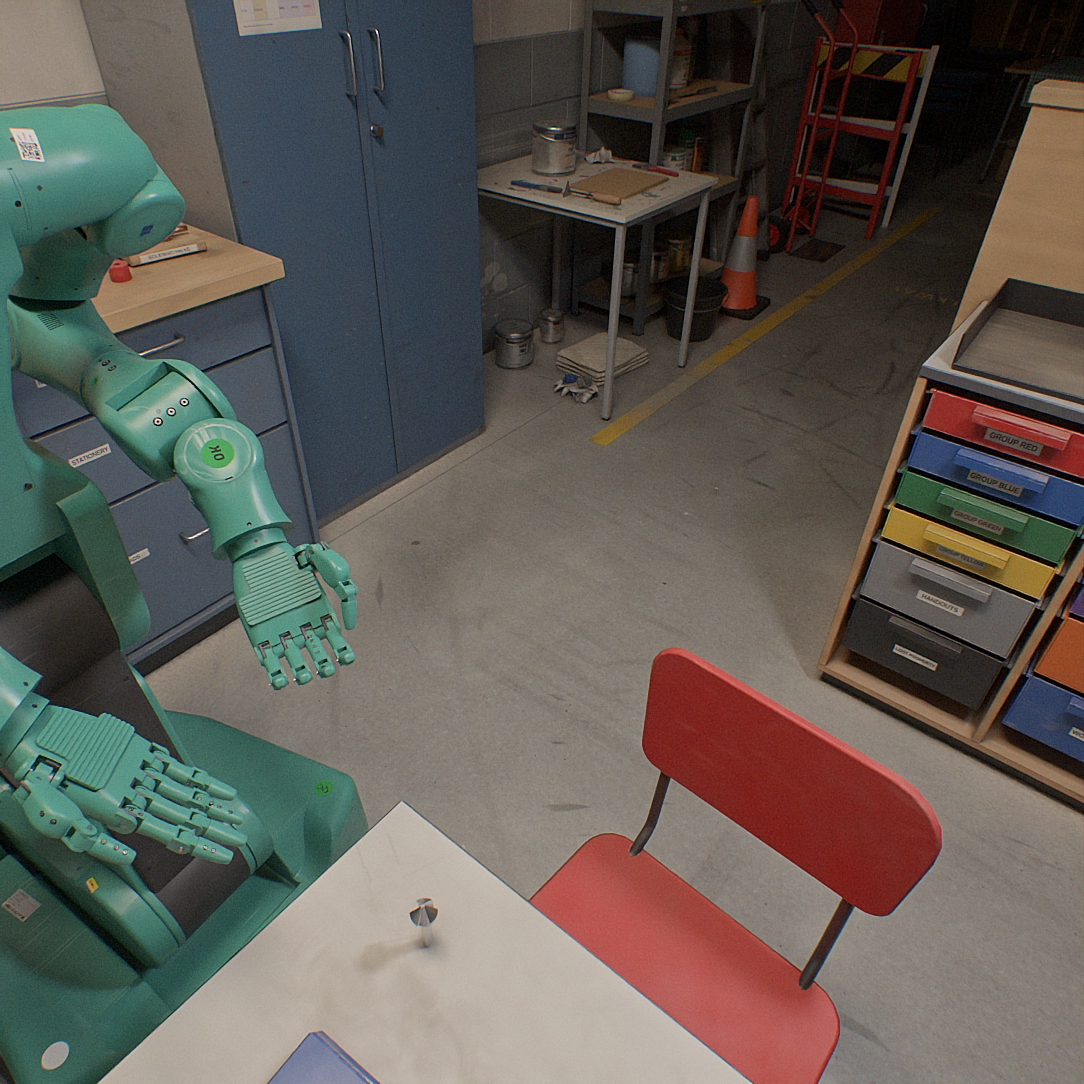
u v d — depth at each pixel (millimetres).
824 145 5287
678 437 2854
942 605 1618
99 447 1576
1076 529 1394
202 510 725
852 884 900
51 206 646
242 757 1304
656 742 1035
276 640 728
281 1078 627
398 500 2521
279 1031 673
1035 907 1516
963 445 1570
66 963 1047
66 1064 956
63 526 789
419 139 2074
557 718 1851
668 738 1017
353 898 764
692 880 1546
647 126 3617
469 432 2756
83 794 565
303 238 1921
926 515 1676
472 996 697
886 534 1622
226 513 716
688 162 3484
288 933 737
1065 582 1436
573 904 1048
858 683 1850
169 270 1596
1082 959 1441
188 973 1113
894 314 3776
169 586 1845
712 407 3033
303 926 742
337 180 1930
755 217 3548
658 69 2900
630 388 3142
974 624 1594
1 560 749
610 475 2654
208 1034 670
